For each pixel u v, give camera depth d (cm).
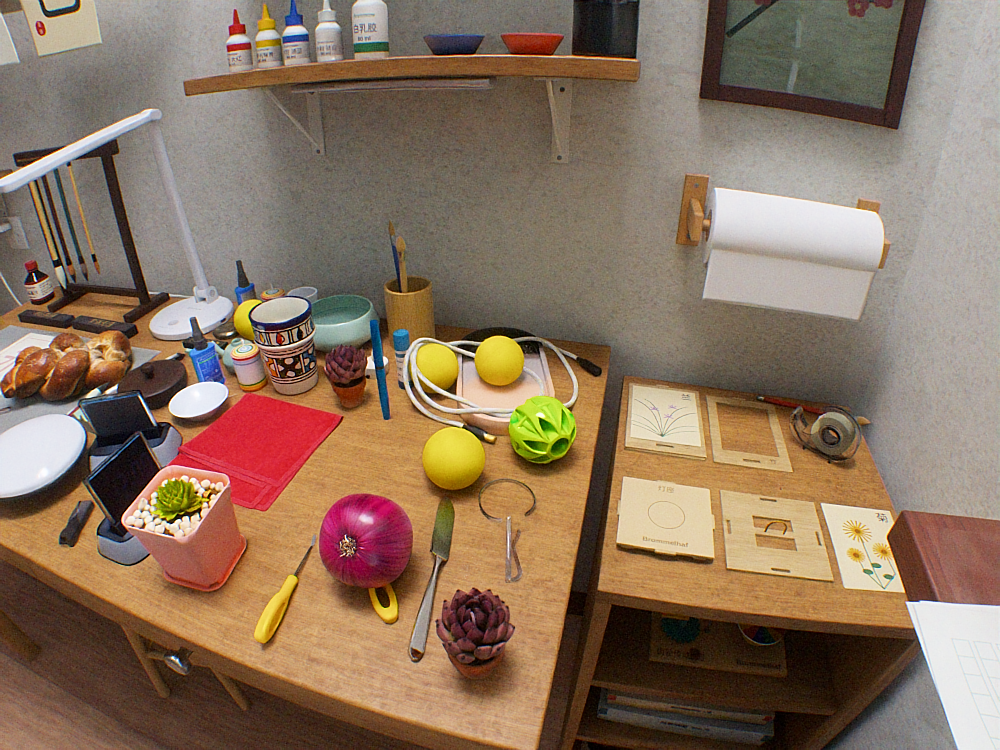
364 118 74.4
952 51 50.3
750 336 77.8
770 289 61.6
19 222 103.1
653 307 79.4
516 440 56.3
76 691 95.8
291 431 62.9
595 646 56.5
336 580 45.6
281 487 55.2
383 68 54.2
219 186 86.2
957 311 53.0
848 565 51.6
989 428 44.9
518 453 57.8
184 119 80.7
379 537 40.7
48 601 114.6
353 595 44.4
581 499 54.7
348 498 43.0
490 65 51.7
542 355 75.2
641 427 71.9
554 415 55.9
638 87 63.8
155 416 65.4
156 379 67.9
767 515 58.1
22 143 91.5
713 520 56.5
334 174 80.3
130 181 90.1
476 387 70.4
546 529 51.3
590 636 55.7
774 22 54.6
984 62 47.0
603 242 76.1
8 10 72.7
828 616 46.6
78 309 95.3
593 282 79.8
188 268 97.7
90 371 67.8
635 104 65.0
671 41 59.7
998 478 42.3
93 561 44.8
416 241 83.2
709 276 62.8
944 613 18.2
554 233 77.2
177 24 71.6
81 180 92.9
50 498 51.3
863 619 45.8
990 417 44.9
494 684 37.8
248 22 69.6
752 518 57.8
